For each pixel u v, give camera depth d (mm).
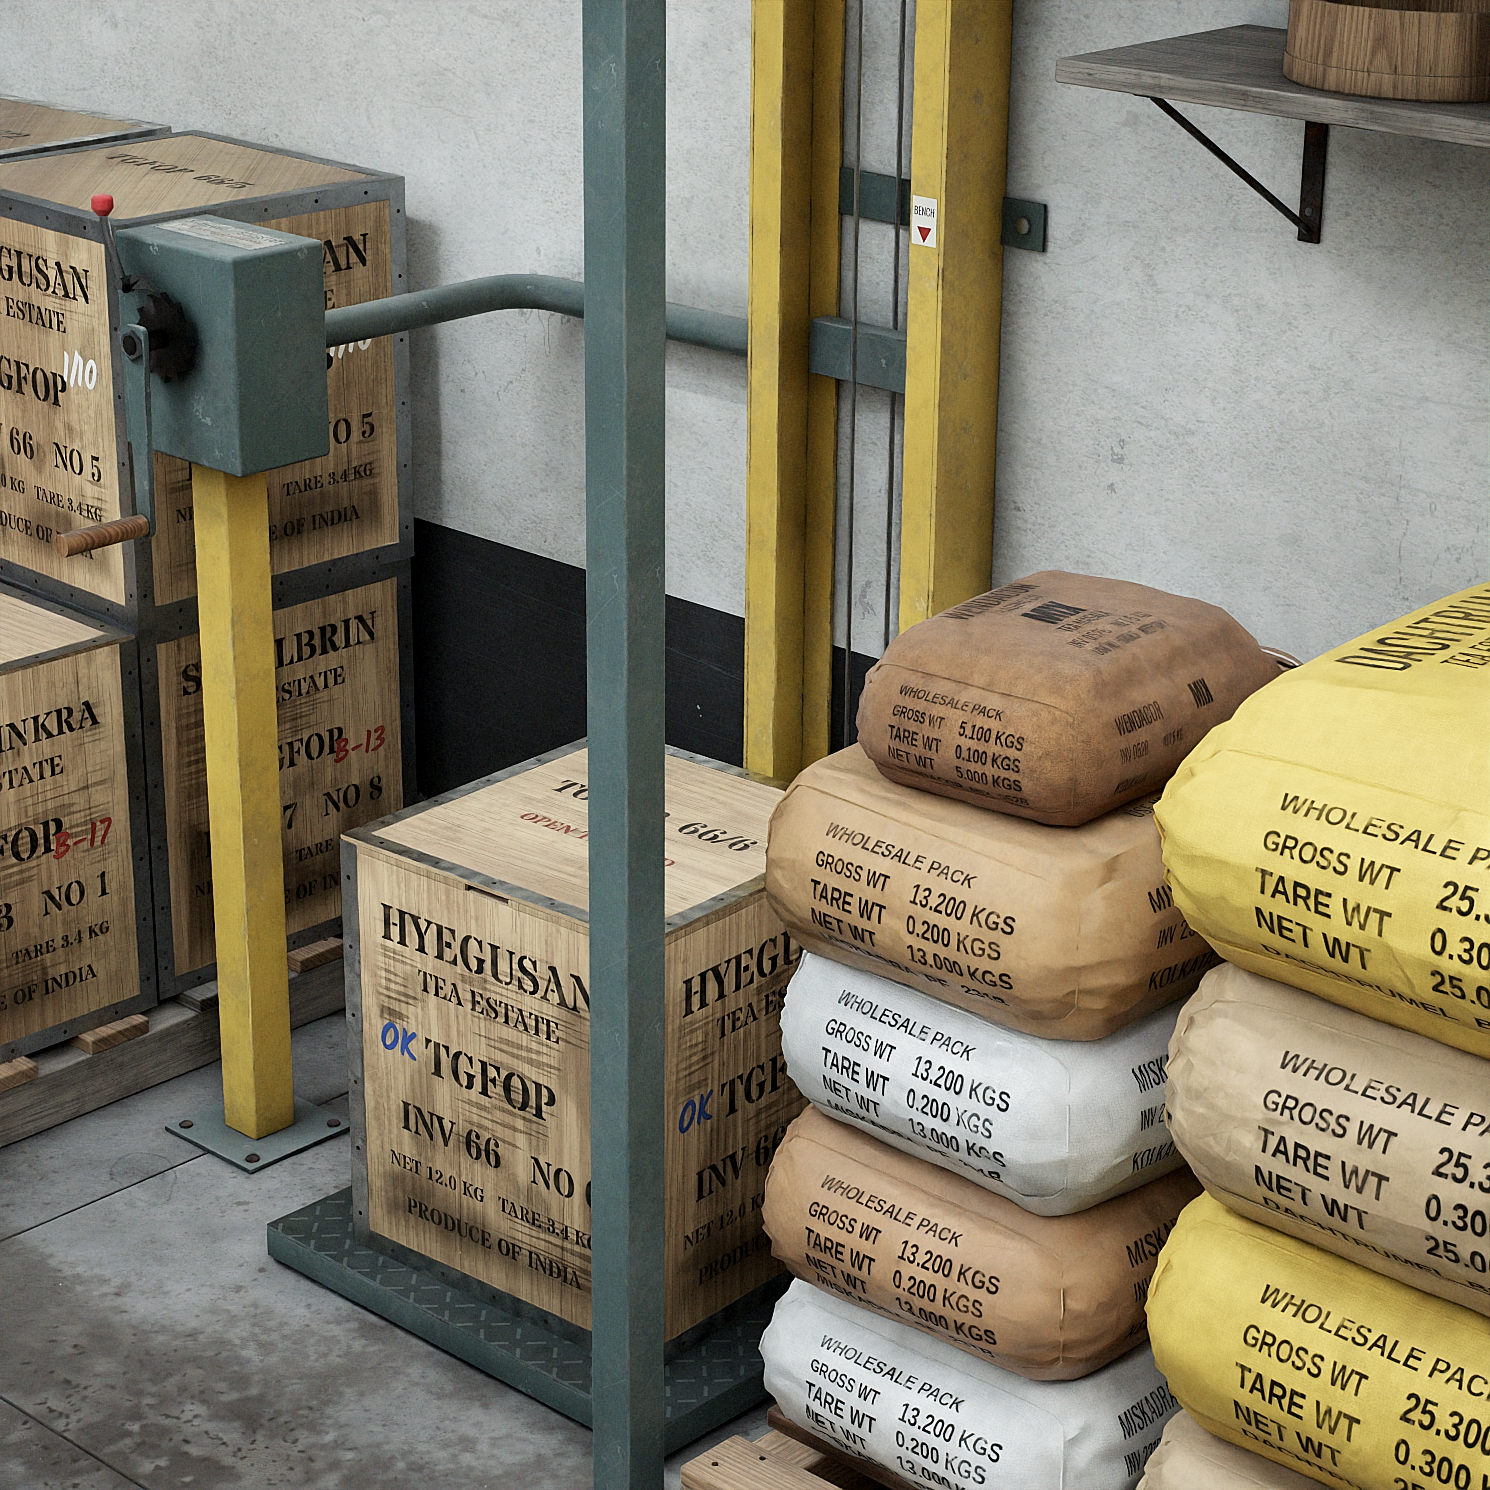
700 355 3830
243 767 3761
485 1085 3407
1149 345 3387
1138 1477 2978
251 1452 3318
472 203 4029
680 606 3960
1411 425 3197
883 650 3751
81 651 3842
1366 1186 2507
